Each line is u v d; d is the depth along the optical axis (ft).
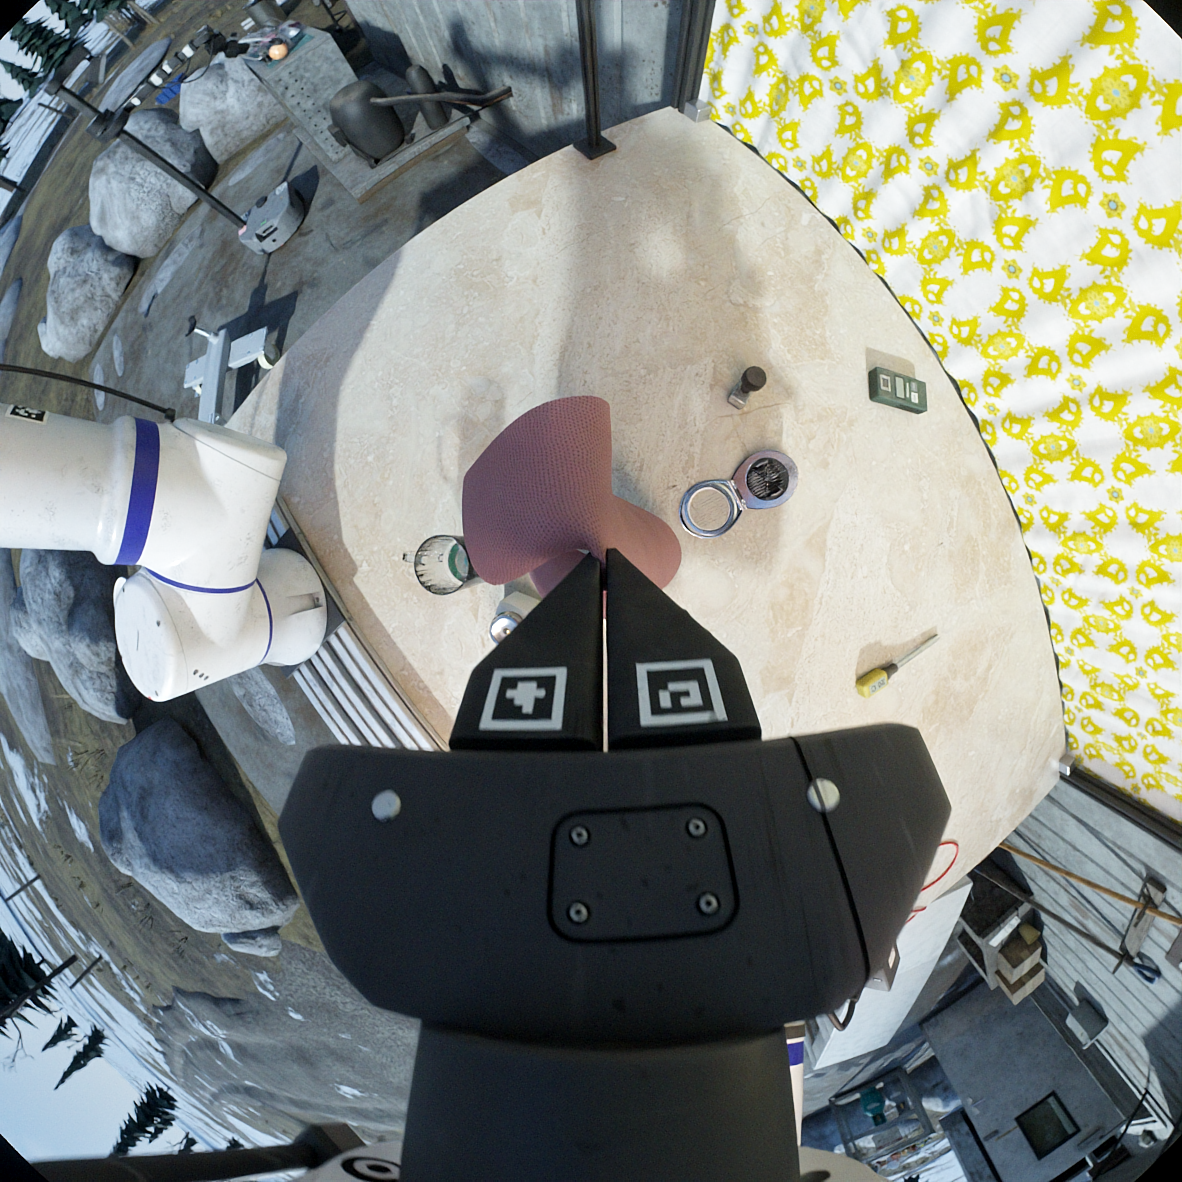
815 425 1.825
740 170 1.642
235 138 3.632
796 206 1.655
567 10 1.376
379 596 2.037
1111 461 0.956
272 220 3.726
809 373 1.794
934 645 1.912
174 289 4.372
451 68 2.934
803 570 1.912
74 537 0.631
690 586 1.951
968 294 1.250
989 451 2.032
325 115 2.731
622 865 0.173
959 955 5.208
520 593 1.959
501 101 3.178
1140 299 0.443
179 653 1.033
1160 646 0.927
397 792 0.213
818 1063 2.668
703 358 1.819
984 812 2.019
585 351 1.845
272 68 1.632
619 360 1.843
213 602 1.163
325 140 3.124
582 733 0.266
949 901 2.271
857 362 1.765
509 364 1.870
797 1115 0.544
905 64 0.527
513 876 0.171
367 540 2.006
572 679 0.307
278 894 5.235
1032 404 1.300
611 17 1.294
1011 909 3.501
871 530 1.867
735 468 1.876
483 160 3.997
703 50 1.073
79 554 4.447
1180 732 0.792
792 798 0.190
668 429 1.872
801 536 1.894
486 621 2.020
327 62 1.954
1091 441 1.037
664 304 1.794
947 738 1.970
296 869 0.169
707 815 0.190
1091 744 1.654
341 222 4.184
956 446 1.774
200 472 0.981
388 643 2.064
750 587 1.936
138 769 4.316
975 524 1.817
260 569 1.604
